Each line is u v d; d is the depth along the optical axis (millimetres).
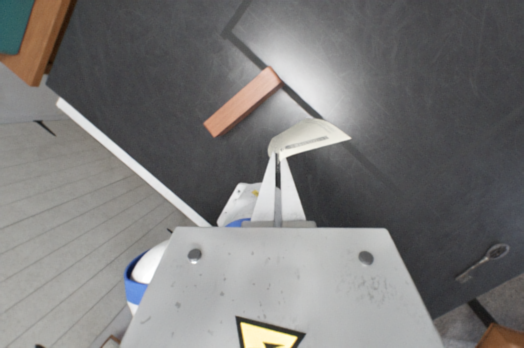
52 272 901
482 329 1501
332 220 591
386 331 73
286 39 486
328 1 453
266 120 544
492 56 433
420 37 444
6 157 1098
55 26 625
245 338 72
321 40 475
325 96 505
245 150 576
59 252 965
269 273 90
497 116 460
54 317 814
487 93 452
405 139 503
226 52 514
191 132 587
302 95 513
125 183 1475
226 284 87
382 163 527
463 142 485
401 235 570
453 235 547
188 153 606
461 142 485
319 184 568
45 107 1400
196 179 626
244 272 91
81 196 1220
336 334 73
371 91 486
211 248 101
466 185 509
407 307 78
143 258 275
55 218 1049
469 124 473
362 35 459
